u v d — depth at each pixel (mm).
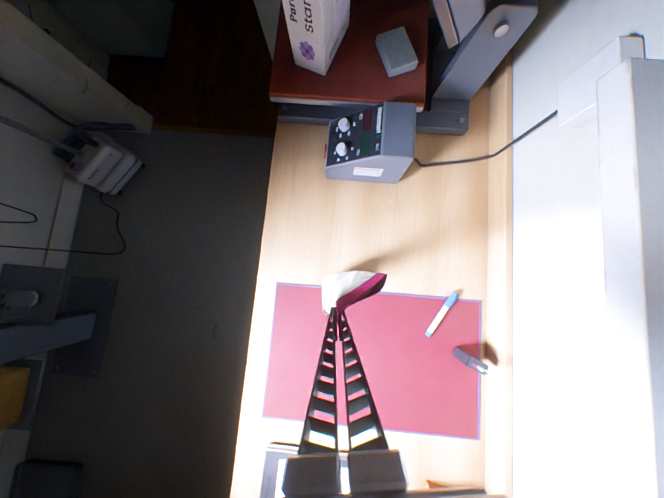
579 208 367
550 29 451
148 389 1348
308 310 544
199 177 1491
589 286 343
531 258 450
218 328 1382
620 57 298
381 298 545
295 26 405
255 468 510
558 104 380
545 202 429
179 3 1640
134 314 1398
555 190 411
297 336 537
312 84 484
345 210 573
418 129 579
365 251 561
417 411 516
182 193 1480
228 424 1320
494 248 532
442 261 555
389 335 535
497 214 531
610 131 170
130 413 1334
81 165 1234
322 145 593
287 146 594
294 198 578
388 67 467
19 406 1036
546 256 418
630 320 150
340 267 557
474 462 505
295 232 568
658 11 291
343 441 513
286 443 514
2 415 979
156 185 1489
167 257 1434
